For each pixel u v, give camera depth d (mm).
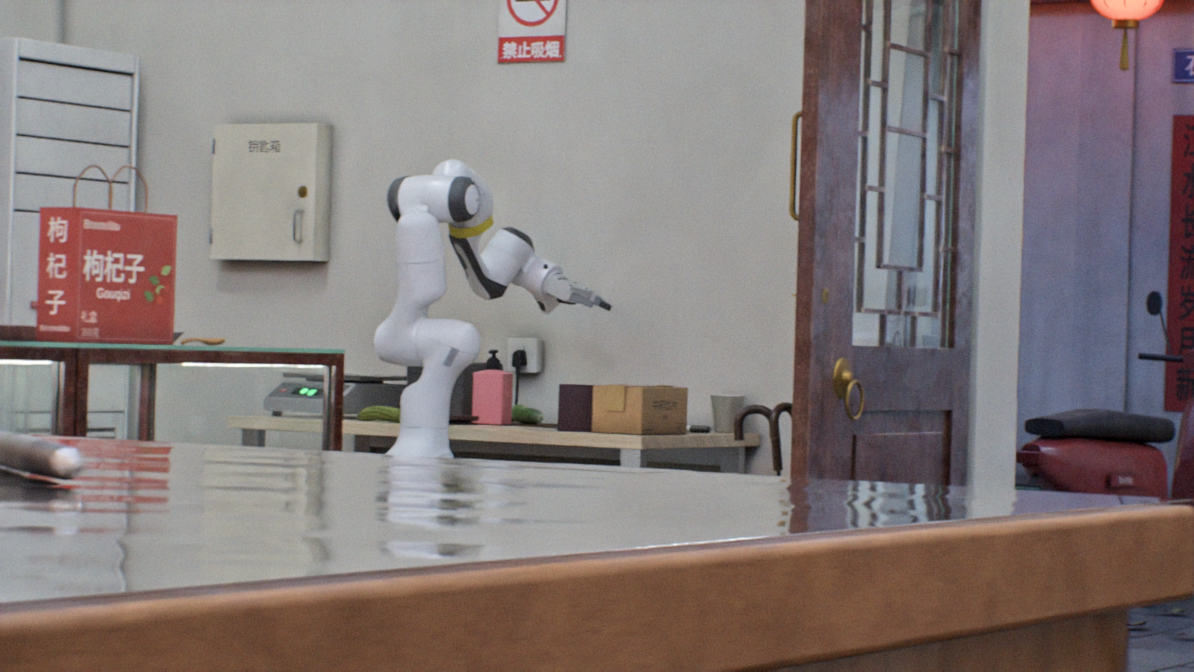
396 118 7852
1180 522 880
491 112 7702
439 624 543
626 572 601
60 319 5340
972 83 6929
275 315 8039
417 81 7820
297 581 522
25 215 7819
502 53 7681
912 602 719
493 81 7701
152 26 8271
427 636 540
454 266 7751
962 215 6896
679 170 7418
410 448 6759
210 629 485
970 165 6931
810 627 672
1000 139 7085
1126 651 872
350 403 7387
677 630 620
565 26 7588
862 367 6417
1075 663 838
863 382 6424
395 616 531
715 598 633
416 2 7826
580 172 7563
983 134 7008
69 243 5333
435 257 6757
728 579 638
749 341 7310
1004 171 7110
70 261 5331
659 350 7438
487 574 559
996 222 7077
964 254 6913
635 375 7471
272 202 7959
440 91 7783
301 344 7993
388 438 7764
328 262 7954
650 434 6896
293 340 8007
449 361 6767
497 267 7127
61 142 7948
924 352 6718
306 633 508
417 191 6803
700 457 7297
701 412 7374
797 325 6200
